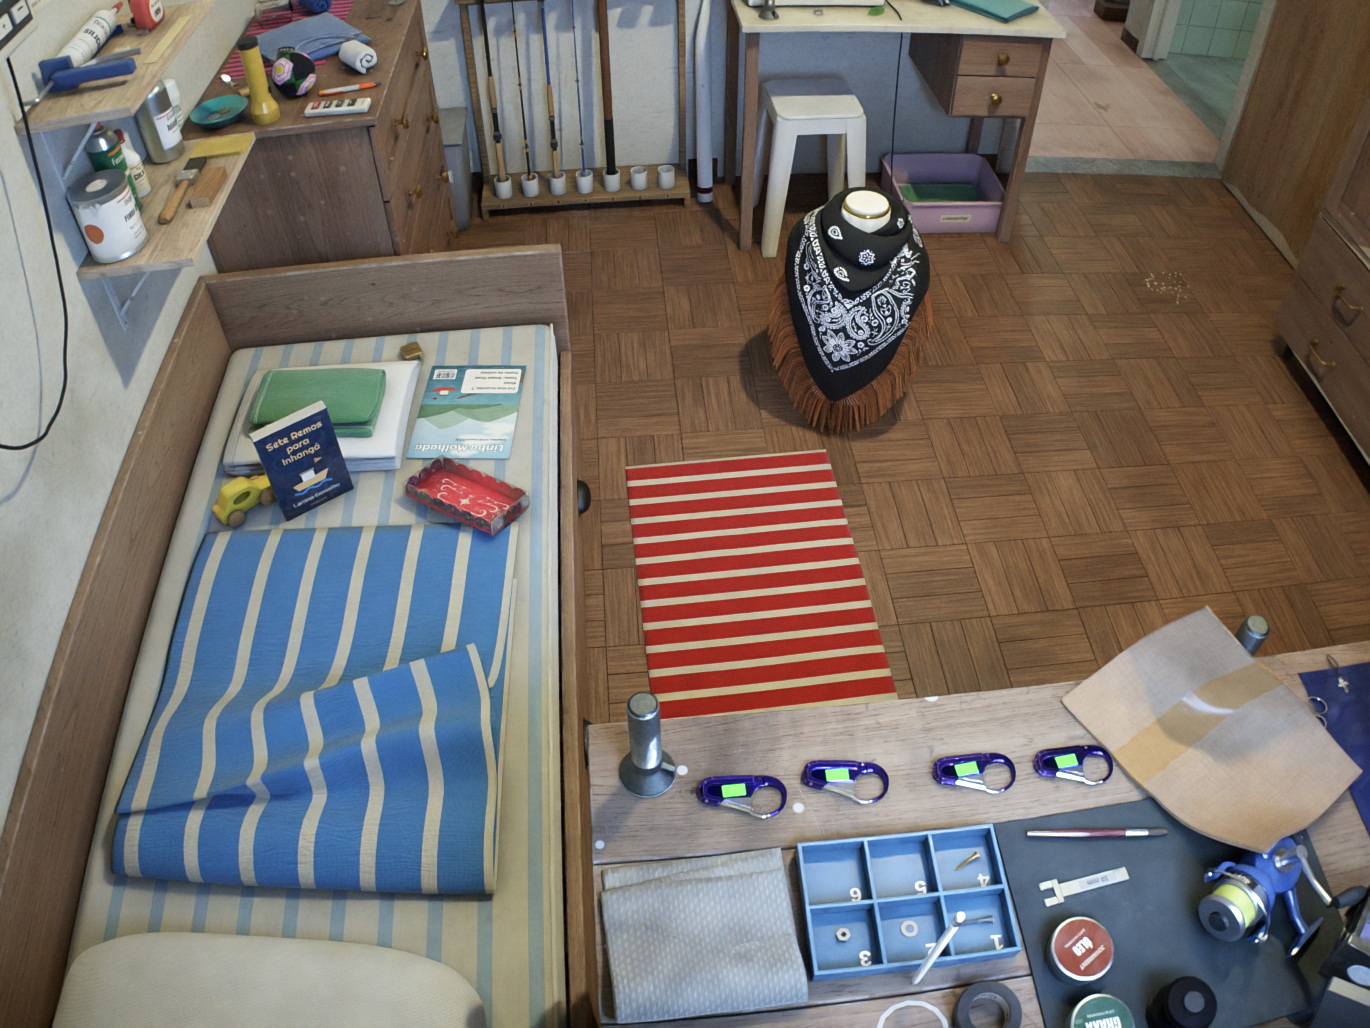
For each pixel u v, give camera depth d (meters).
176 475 1.867
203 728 1.459
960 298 2.944
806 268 2.304
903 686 2.066
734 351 2.781
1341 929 0.792
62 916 1.293
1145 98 3.933
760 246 3.122
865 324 2.300
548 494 1.862
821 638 2.144
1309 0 2.758
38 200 1.409
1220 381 2.702
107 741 1.507
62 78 1.356
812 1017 0.826
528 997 1.255
